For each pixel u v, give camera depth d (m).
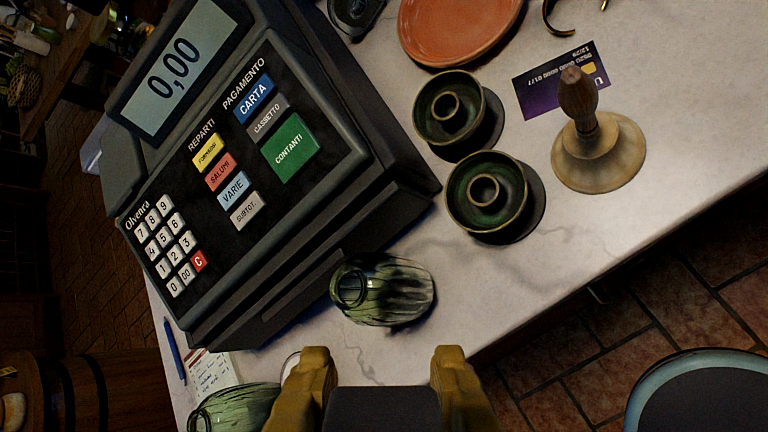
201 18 0.407
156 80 0.437
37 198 3.649
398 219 0.442
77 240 3.199
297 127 0.395
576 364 1.179
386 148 0.386
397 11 0.549
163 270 0.483
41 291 3.246
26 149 3.788
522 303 0.401
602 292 0.702
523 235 0.406
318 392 0.186
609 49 0.394
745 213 1.025
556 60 0.420
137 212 0.498
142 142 0.508
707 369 0.862
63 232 3.381
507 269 0.414
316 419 0.187
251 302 0.578
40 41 1.883
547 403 1.202
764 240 0.997
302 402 0.179
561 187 0.398
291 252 0.432
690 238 1.079
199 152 0.445
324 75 0.449
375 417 0.105
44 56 1.941
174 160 0.467
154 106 0.452
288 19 0.483
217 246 0.454
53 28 1.809
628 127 0.362
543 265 0.396
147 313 2.464
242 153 0.429
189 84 0.442
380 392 0.118
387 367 0.470
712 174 0.334
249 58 0.416
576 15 0.417
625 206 0.365
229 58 0.431
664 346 1.072
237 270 0.447
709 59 0.348
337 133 0.386
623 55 0.386
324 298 0.537
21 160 3.725
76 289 3.067
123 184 0.500
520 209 0.364
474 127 0.405
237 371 0.599
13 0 2.214
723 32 0.346
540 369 1.228
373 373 0.479
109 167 0.531
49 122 4.038
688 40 0.359
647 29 0.379
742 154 0.326
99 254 2.946
